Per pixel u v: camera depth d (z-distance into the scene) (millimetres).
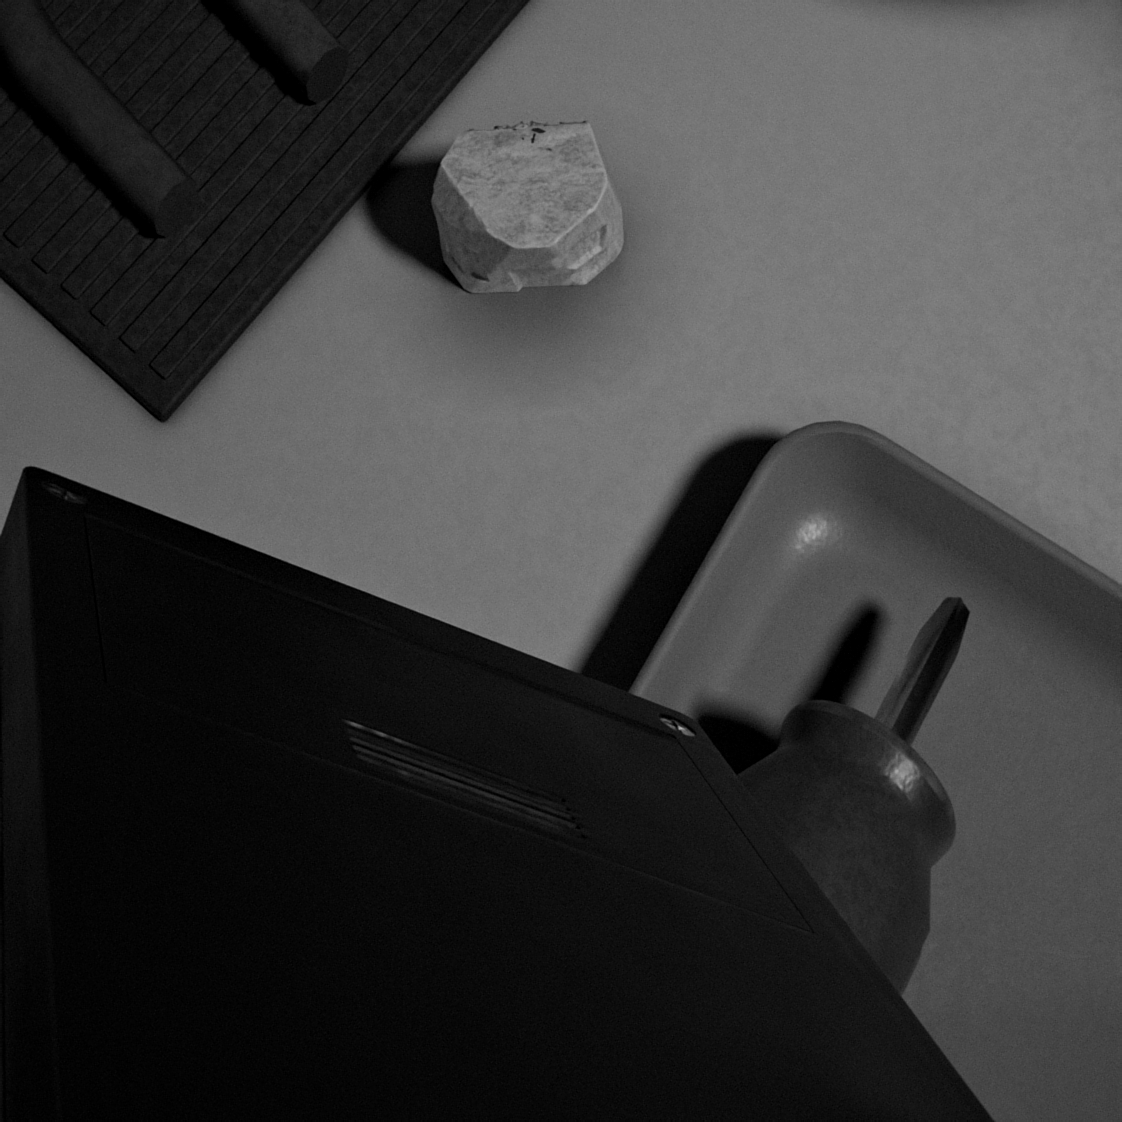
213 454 394
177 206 405
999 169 417
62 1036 95
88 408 398
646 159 420
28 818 118
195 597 159
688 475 390
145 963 104
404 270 410
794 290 406
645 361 400
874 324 403
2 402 399
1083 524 384
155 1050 97
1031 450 390
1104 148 419
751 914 150
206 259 407
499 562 383
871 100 425
